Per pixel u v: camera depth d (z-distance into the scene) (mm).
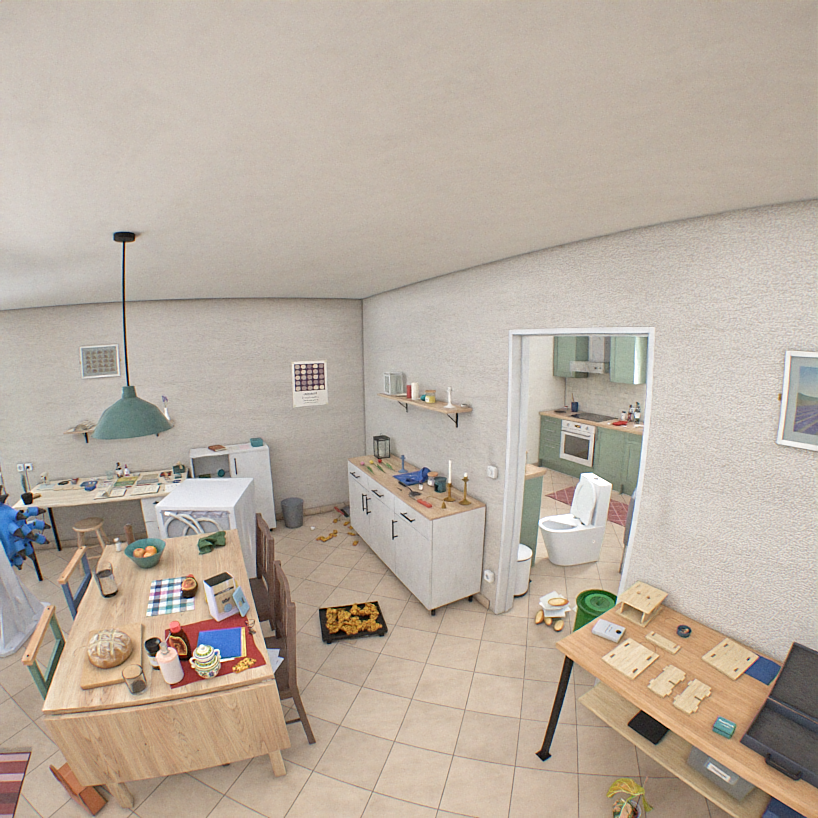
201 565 2036
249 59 556
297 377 4289
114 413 1453
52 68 440
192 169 977
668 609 1471
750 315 1151
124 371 3470
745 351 1184
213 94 645
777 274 1036
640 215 1361
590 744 1497
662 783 1182
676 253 1389
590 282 1816
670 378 1488
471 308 2718
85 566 1901
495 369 2549
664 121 696
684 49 455
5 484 3003
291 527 4164
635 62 523
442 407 2871
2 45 343
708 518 1343
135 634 1377
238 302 3902
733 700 911
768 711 811
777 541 1078
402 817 1221
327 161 1026
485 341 2615
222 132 803
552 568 3235
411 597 2941
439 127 847
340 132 864
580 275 1865
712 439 1330
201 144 844
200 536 2385
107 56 460
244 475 3832
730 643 1162
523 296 2254
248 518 2975
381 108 762
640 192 1135
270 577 2082
